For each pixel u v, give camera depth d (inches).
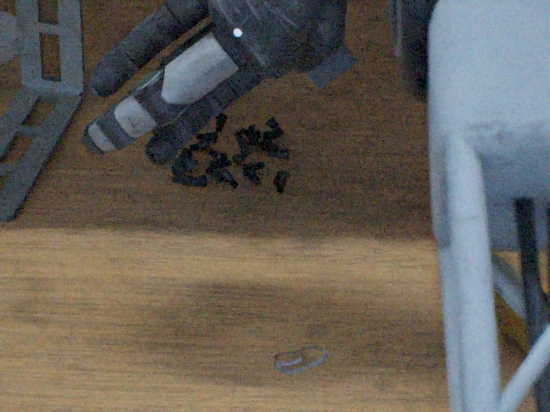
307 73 43.58
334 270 50.05
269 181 53.85
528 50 21.02
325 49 42.69
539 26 21.15
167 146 43.66
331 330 47.77
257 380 46.01
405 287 49.40
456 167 20.56
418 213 52.45
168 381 45.96
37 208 52.57
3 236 51.36
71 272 49.91
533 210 21.77
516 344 47.31
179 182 53.56
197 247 50.95
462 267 20.01
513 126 20.59
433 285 49.49
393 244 51.12
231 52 41.87
